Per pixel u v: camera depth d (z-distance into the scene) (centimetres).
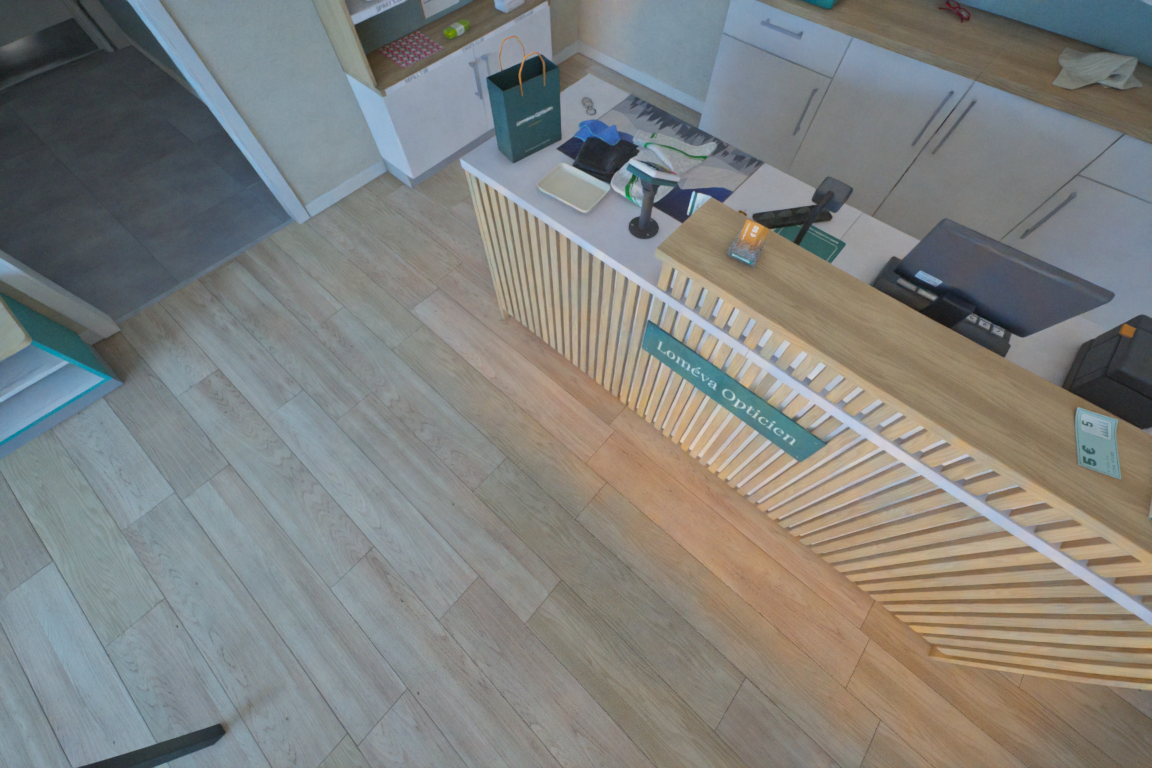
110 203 266.9
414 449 198.5
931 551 121.7
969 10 195.5
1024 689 159.7
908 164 211.8
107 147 289.3
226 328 227.5
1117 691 159.8
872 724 154.5
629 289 135.1
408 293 238.2
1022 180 189.8
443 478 192.6
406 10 236.7
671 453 198.0
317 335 225.8
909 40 185.7
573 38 335.5
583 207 138.4
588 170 144.9
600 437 201.4
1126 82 169.7
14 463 195.7
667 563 177.2
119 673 161.2
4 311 175.7
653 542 180.8
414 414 206.2
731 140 262.5
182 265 246.1
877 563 144.3
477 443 199.9
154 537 181.7
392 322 229.6
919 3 198.6
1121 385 99.4
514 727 153.4
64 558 178.5
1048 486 83.0
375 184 276.7
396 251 251.7
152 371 216.1
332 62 226.6
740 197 141.3
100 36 328.8
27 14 303.1
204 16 185.1
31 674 161.3
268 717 155.0
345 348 222.4
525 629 166.6
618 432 202.5
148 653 163.8
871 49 193.5
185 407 207.5
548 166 147.7
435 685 158.7
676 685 158.8
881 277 117.6
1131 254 184.0
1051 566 99.1
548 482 192.0
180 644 164.9
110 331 223.7
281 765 149.4
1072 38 184.9
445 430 202.7
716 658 162.6
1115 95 167.6
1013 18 191.6
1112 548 85.7
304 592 172.3
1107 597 95.8
